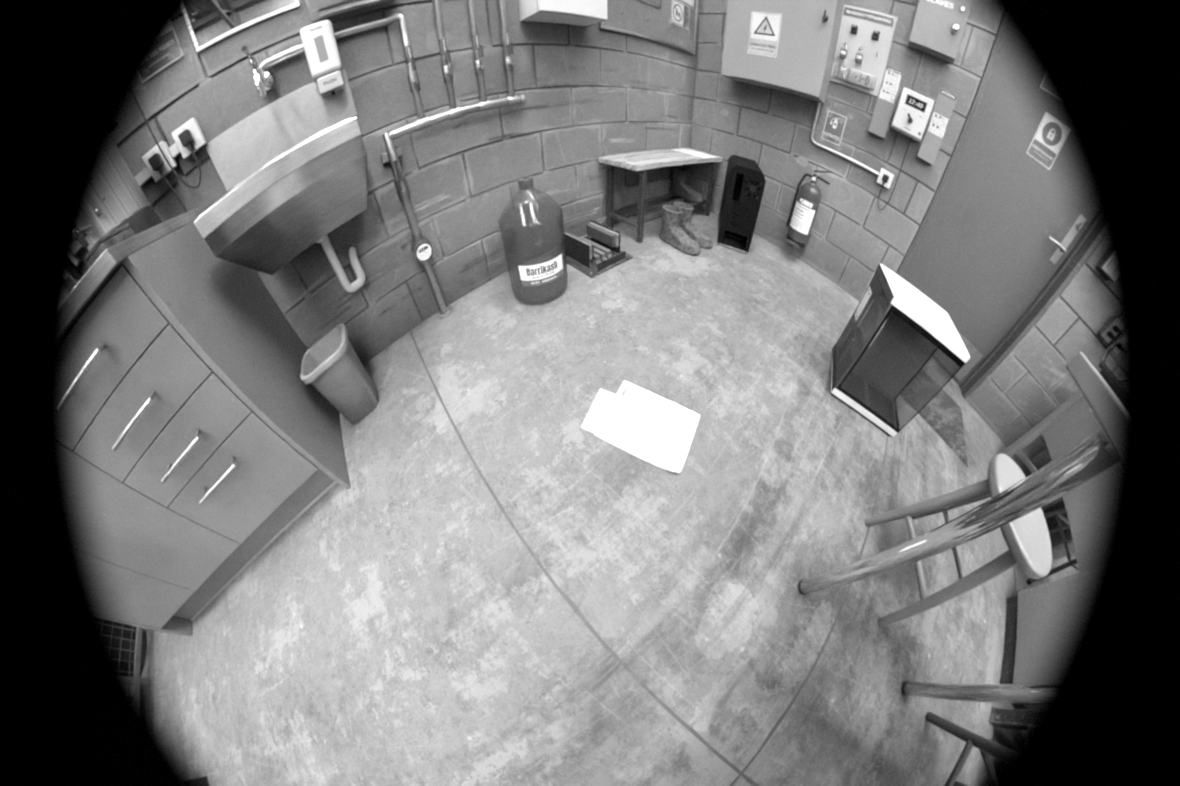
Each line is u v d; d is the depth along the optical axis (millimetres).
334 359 692
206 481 307
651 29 904
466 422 893
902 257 940
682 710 422
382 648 476
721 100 1298
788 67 768
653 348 1055
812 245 1427
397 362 1073
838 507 657
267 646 368
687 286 1291
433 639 515
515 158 1061
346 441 847
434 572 620
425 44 508
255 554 524
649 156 1349
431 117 677
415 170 804
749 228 1398
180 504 239
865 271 1192
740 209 1347
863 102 674
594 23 727
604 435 855
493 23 583
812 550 601
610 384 964
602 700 452
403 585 588
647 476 778
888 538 559
